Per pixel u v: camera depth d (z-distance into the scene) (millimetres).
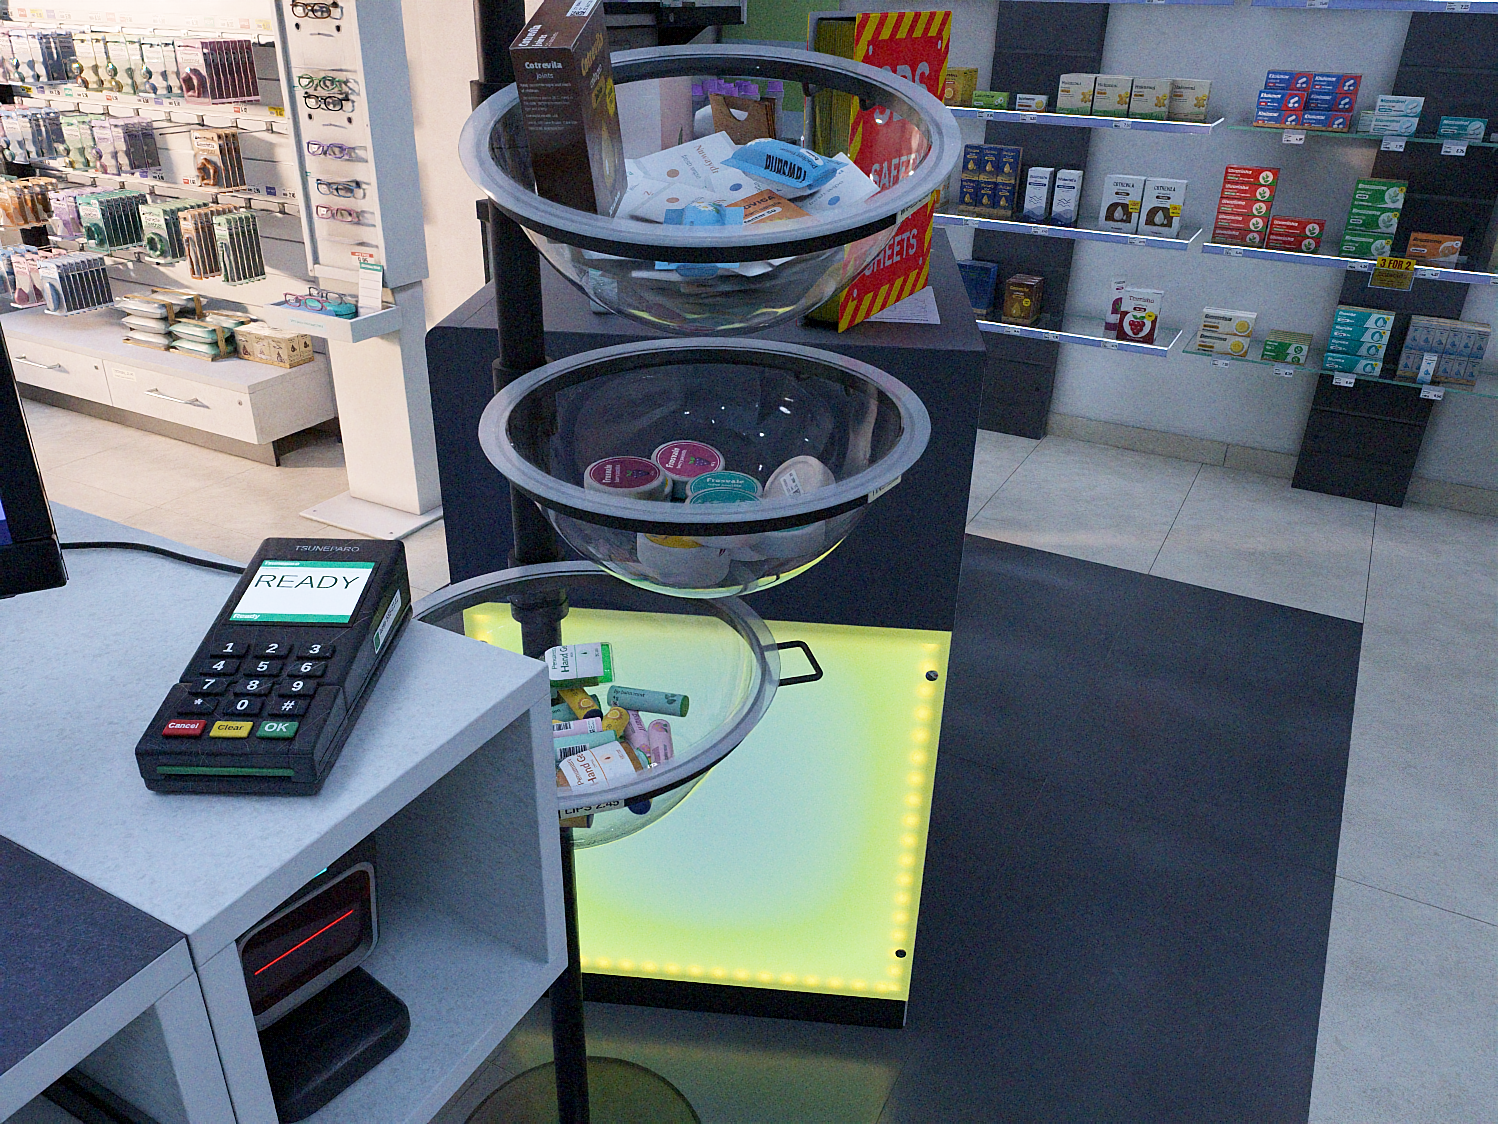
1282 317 3390
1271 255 3115
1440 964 1781
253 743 515
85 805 517
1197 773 2205
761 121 1453
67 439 3651
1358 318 3139
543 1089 1541
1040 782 2170
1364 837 2047
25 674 612
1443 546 3136
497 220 908
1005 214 3497
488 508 1328
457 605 991
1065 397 3794
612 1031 1638
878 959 1590
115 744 558
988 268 3572
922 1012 1679
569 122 703
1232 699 2438
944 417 1228
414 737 568
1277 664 2568
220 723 521
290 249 3479
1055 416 3826
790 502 901
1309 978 1751
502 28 844
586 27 700
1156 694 2449
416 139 3127
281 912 573
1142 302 3345
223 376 3383
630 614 1379
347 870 600
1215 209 3362
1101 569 2972
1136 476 3545
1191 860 1984
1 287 3799
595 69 722
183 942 448
